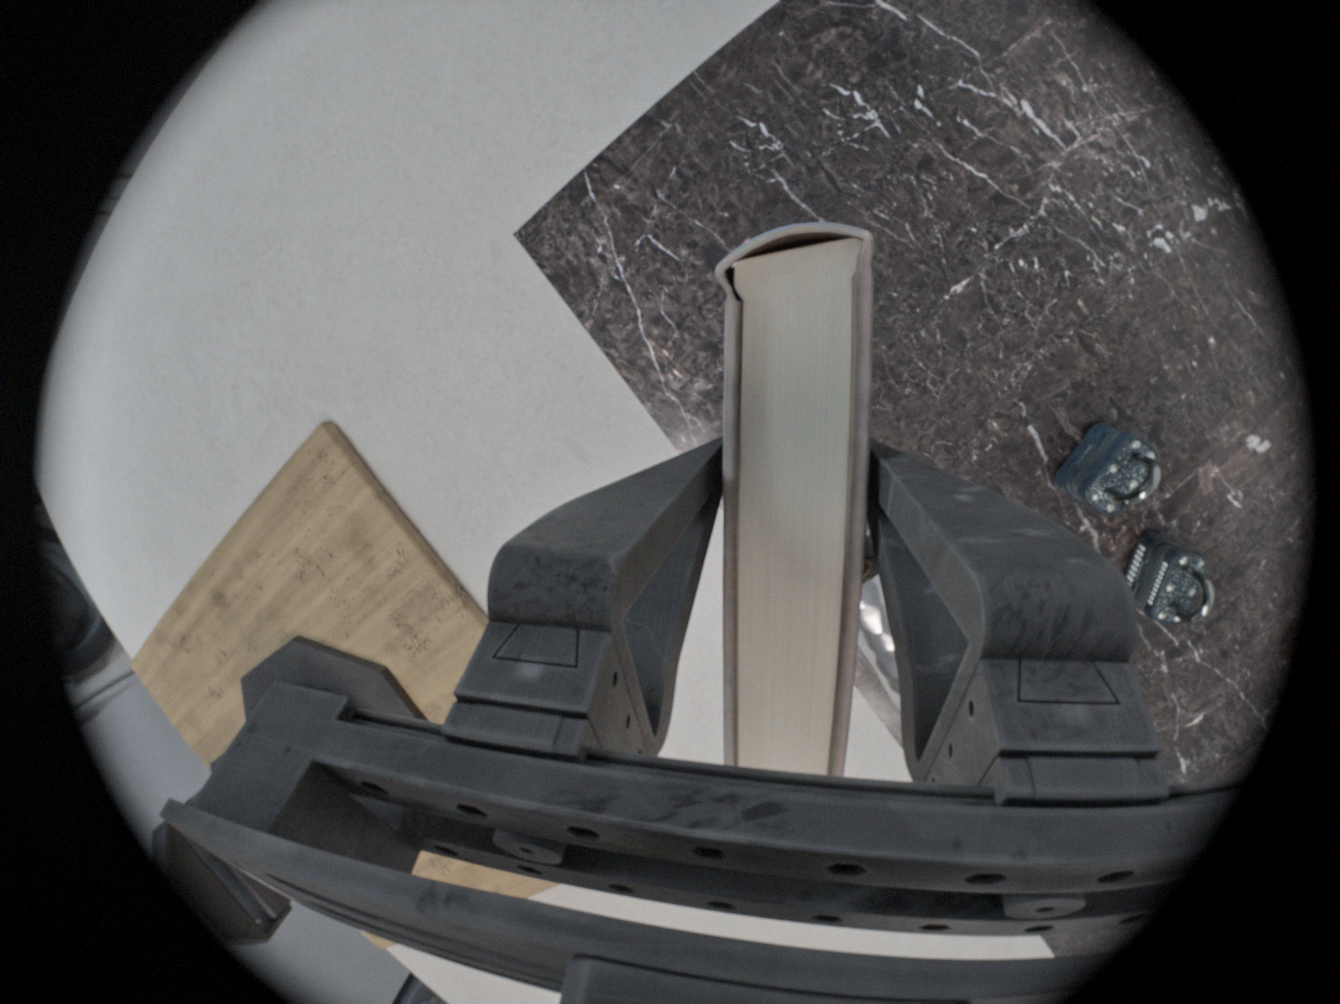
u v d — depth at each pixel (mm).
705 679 381
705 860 62
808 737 137
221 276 370
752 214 304
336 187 340
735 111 292
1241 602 306
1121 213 271
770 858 58
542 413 354
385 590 393
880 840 54
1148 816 50
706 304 320
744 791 60
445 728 69
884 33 270
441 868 459
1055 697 61
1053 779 55
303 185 343
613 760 67
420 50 311
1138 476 270
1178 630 318
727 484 122
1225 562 303
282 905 319
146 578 457
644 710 95
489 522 379
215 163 350
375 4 307
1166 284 275
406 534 380
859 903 69
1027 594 65
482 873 451
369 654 411
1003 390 304
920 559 91
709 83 291
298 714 73
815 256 111
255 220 355
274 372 380
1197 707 326
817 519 124
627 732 87
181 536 435
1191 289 272
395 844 83
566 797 61
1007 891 56
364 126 328
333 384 374
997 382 304
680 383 334
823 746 137
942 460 319
